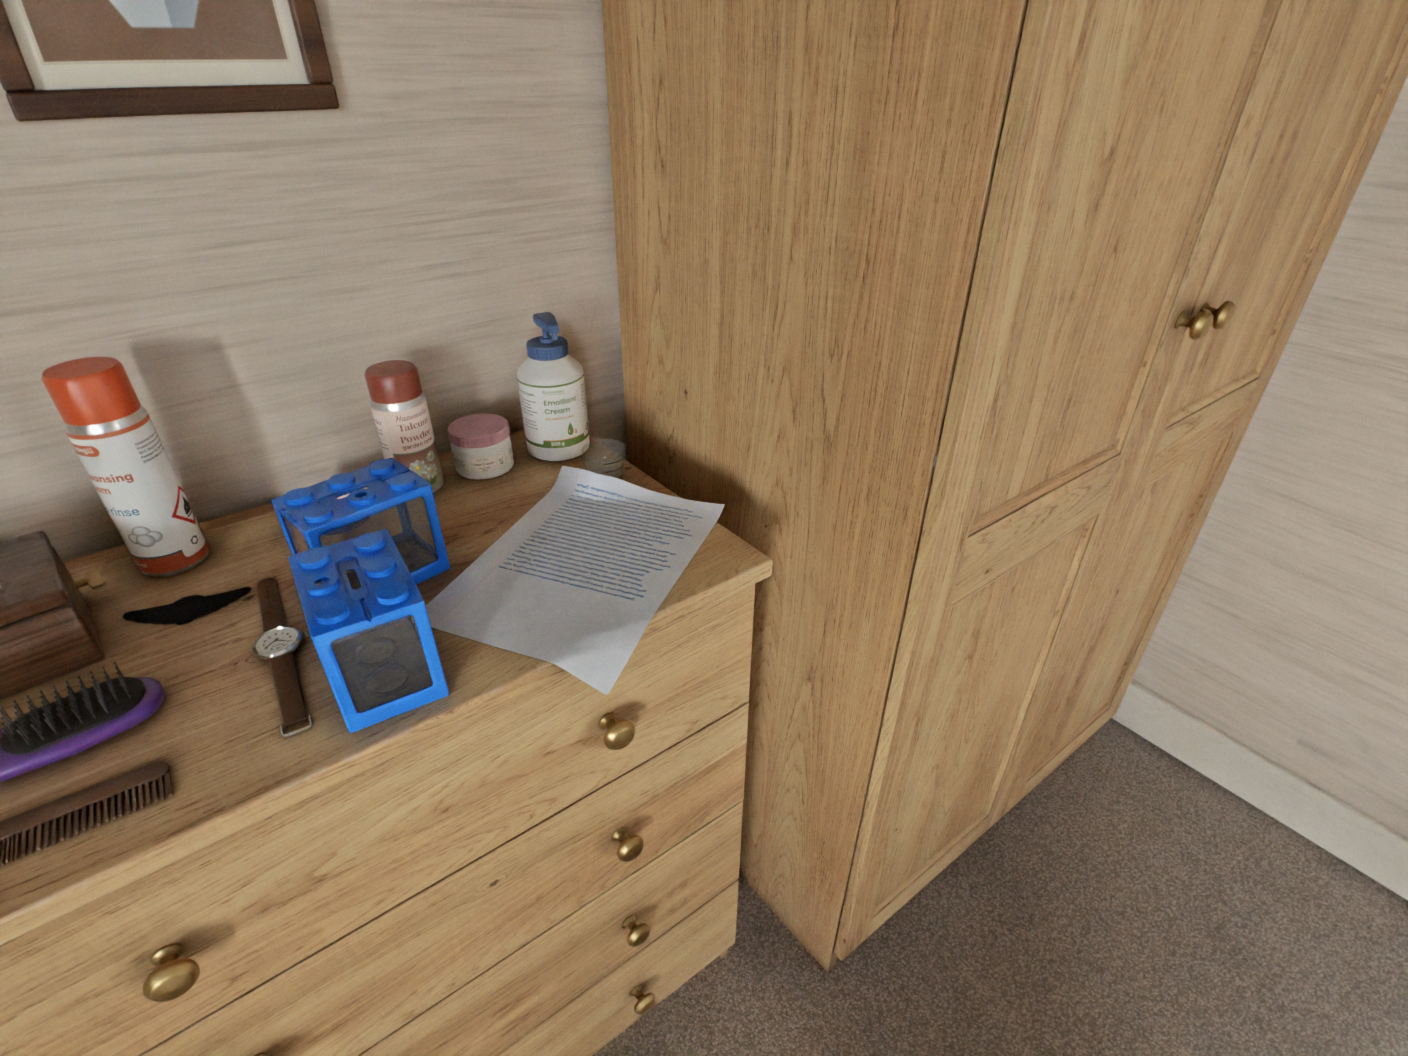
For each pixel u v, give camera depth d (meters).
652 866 0.936
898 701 0.858
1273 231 0.937
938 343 0.644
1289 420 1.267
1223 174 0.756
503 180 0.882
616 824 0.842
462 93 0.812
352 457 0.922
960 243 0.593
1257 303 1.023
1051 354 0.719
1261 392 1.210
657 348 0.998
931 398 0.670
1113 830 1.489
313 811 0.571
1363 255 1.118
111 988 0.531
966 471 0.703
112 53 0.626
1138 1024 1.190
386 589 0.555
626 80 0.853
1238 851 1.451
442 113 0.809
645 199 0.903
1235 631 1.460
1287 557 1.342
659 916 1.011
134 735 0.570
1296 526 1.314
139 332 0.731
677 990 1.228
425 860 0.674
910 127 0.592
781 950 1.285
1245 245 0.900
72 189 0.655
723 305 0.857
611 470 0.934
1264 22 0.678
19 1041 0.504
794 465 0.856
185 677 0.623
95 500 0.773
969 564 0.803
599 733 0.747
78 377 0.627
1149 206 0.706
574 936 0.897
